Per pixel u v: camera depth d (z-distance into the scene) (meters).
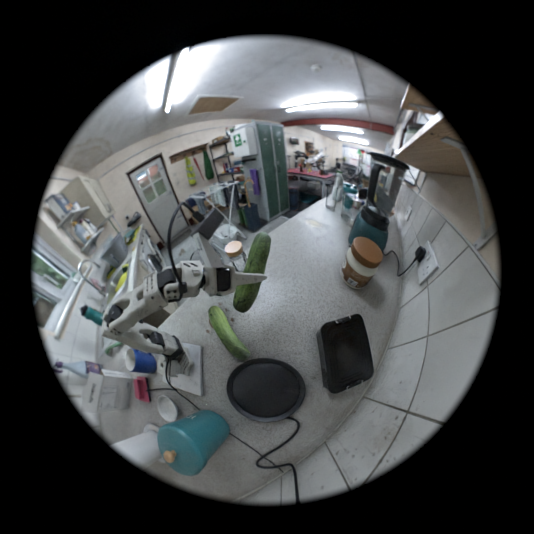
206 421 0.115
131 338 0.111
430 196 0.149
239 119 1.596
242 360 0.268
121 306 0.111
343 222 0.572
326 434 0.099
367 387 0.154
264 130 1.028
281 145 1.370
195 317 0.352
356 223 0.383
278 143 1.314
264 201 1.956
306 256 0.453
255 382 0.218
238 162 2.508
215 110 0.890
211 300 0.386
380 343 0.222
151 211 1.853
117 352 0.223
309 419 0.141
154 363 0.228
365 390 0.151
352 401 0.145
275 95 0.680
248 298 0.241
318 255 0.450
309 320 0.316
